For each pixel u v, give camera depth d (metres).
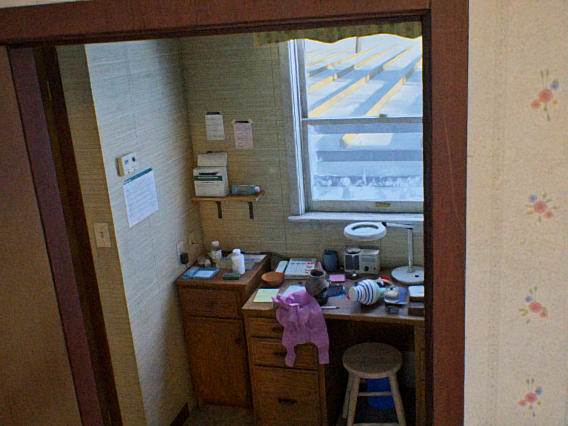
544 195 0.960
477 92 0.941
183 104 3.238
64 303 1.356
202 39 3.154
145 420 2.903
